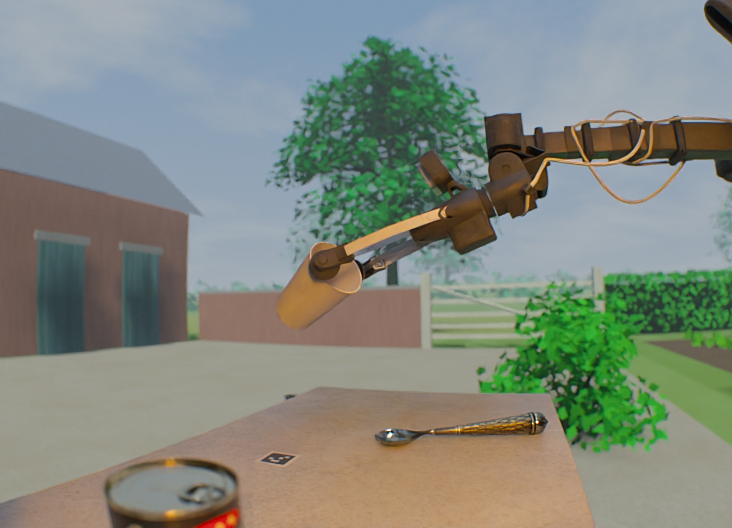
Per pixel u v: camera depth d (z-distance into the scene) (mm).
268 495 401
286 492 411
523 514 341
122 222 7764
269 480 441
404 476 456
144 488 185
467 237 497
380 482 440
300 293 577
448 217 504
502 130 486
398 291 8259
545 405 733
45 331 5929
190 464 225
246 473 457
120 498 168
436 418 699
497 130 490
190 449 524
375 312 8400
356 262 626
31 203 5731
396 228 503
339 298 572
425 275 8090
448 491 409
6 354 5197
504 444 543
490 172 495
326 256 520
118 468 427
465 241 498
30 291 5728
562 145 539
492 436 583
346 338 8587
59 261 6270
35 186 5788
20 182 5491
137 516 154
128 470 201
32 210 5757
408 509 372
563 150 538
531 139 557
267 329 9244
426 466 484
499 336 7623
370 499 397
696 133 459
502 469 456
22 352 5497
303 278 567
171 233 9147
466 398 837
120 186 7772
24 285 5616
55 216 6225
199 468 220
